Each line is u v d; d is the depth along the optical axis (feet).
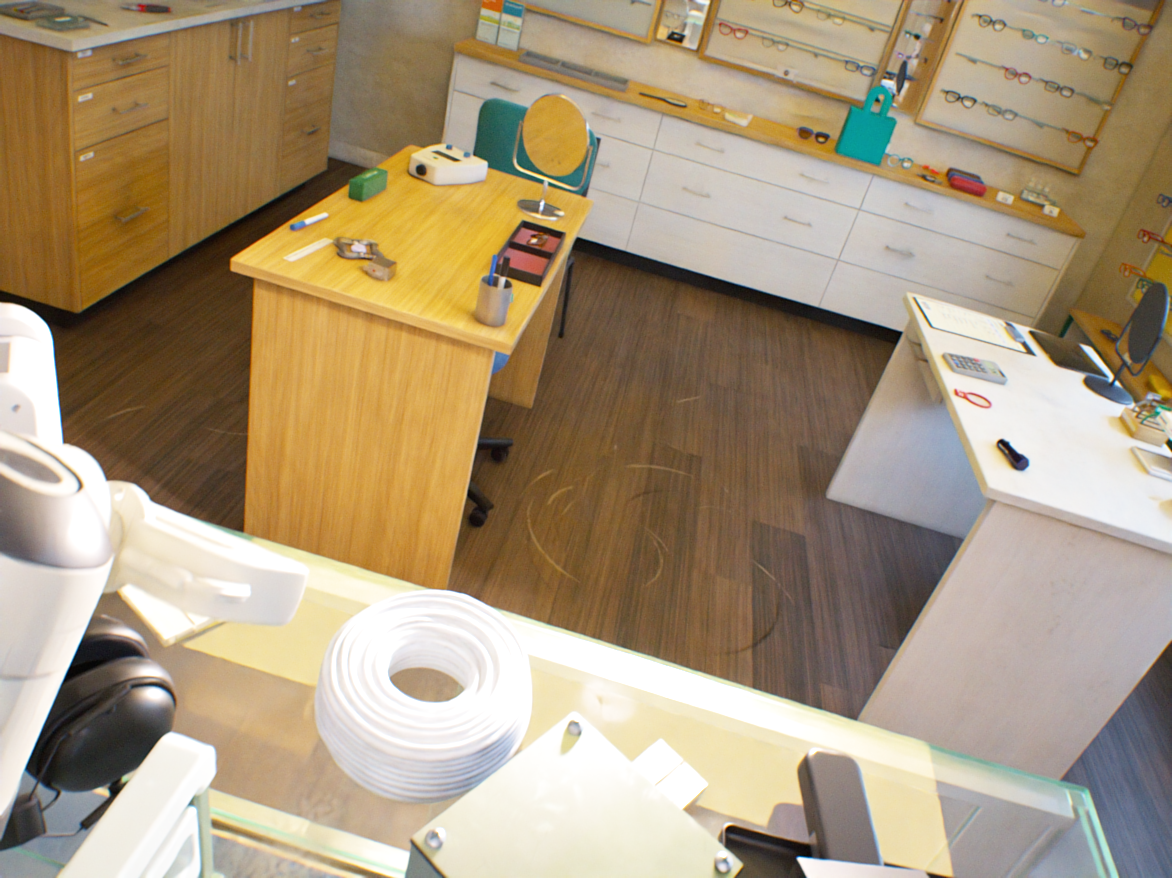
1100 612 6.143
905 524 9.856
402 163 8.334
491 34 13.660
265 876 1.915
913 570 9.133
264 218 12.632
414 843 1.708
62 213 8.244
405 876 1.775
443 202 7.720
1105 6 12.363
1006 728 6.810
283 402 6.425
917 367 8.978
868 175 13.035
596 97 13.131
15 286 8.746
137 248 9.485
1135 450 6.746
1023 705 6.669
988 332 8.287
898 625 8.307
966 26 12.846
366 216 7.011
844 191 13.204
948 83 13.278
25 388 1.982
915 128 13.749
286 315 6.057
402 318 5.828
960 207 13.039
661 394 11.071
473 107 13.506
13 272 8.667
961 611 6.336
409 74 14.638
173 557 1.530
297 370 6.266
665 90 14.028
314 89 12.681
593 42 13.918
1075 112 13.147
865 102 12.904
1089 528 5.748
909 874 2.127
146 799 1.353
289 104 12.043
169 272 10.628
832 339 14.046
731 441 10.488
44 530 1.055
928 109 13.510
